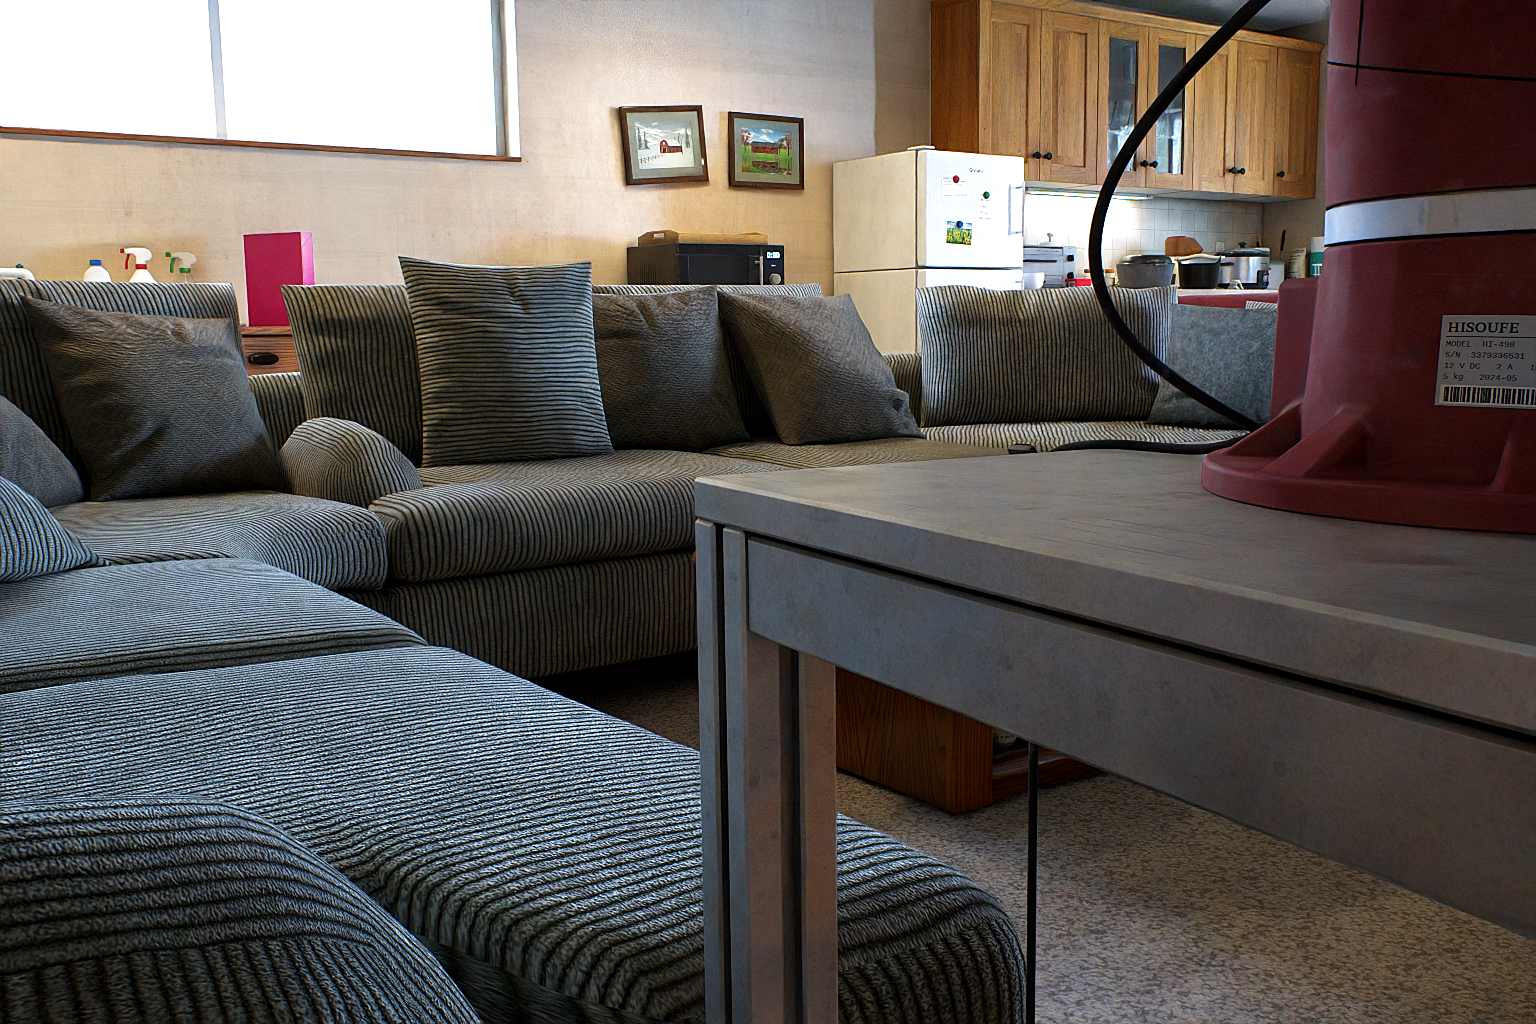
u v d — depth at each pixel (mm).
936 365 4338
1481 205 409
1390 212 432
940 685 417
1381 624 279
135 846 590
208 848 605
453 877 829
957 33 6348
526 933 772
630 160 5650
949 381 4303
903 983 789
